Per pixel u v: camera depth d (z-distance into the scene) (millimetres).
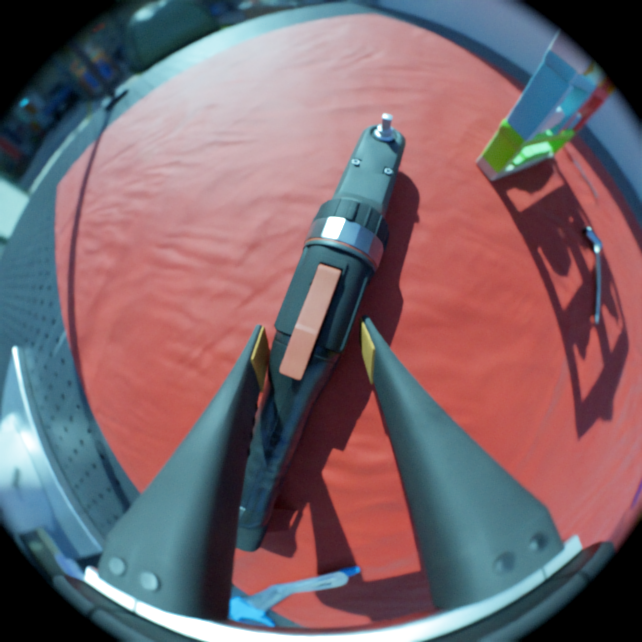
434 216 133
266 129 153
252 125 155
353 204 95
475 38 187
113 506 119
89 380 135
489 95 152
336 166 142
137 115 184
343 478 116
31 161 1939
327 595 100
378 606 94
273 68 172
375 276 130
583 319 115
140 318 137
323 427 121
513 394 115
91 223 158
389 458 116
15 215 857
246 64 180
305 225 137
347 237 95
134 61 1436
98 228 155
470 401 117
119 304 141
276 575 106
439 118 146
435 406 57
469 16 137
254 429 97
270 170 145
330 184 140
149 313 137
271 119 155
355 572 98
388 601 95
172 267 140
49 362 143
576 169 131
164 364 132
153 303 138
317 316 90
